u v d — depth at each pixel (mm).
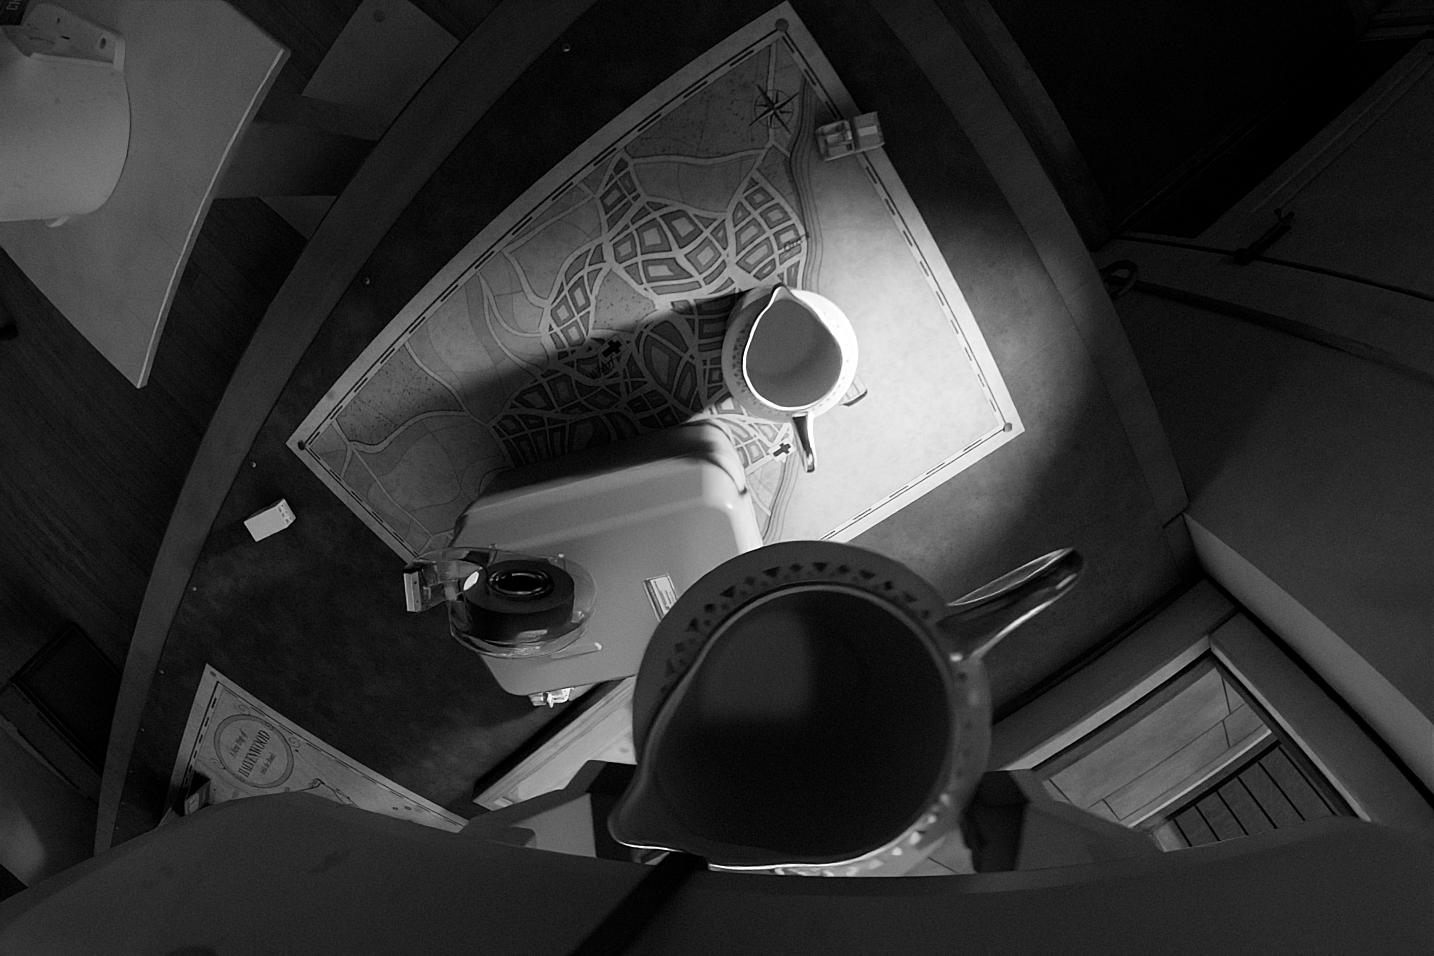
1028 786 101
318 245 321
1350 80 633
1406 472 321
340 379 366
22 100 163
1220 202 742
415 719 541
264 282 845
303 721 540
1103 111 806
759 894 64
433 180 311
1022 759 550
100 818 708
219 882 50
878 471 435
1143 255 818
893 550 473
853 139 313
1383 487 333
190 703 525
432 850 68
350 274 334
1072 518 472
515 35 275
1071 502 464
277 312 338
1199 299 634
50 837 1335
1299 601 348
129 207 289
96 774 1104
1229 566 449
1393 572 294
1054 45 752
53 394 861
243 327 878
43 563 1077
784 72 298
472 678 514
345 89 703
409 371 369
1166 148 835
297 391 366
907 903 60
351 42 666
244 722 541
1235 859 56
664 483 322
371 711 533
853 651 190
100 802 673
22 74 156
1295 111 719
